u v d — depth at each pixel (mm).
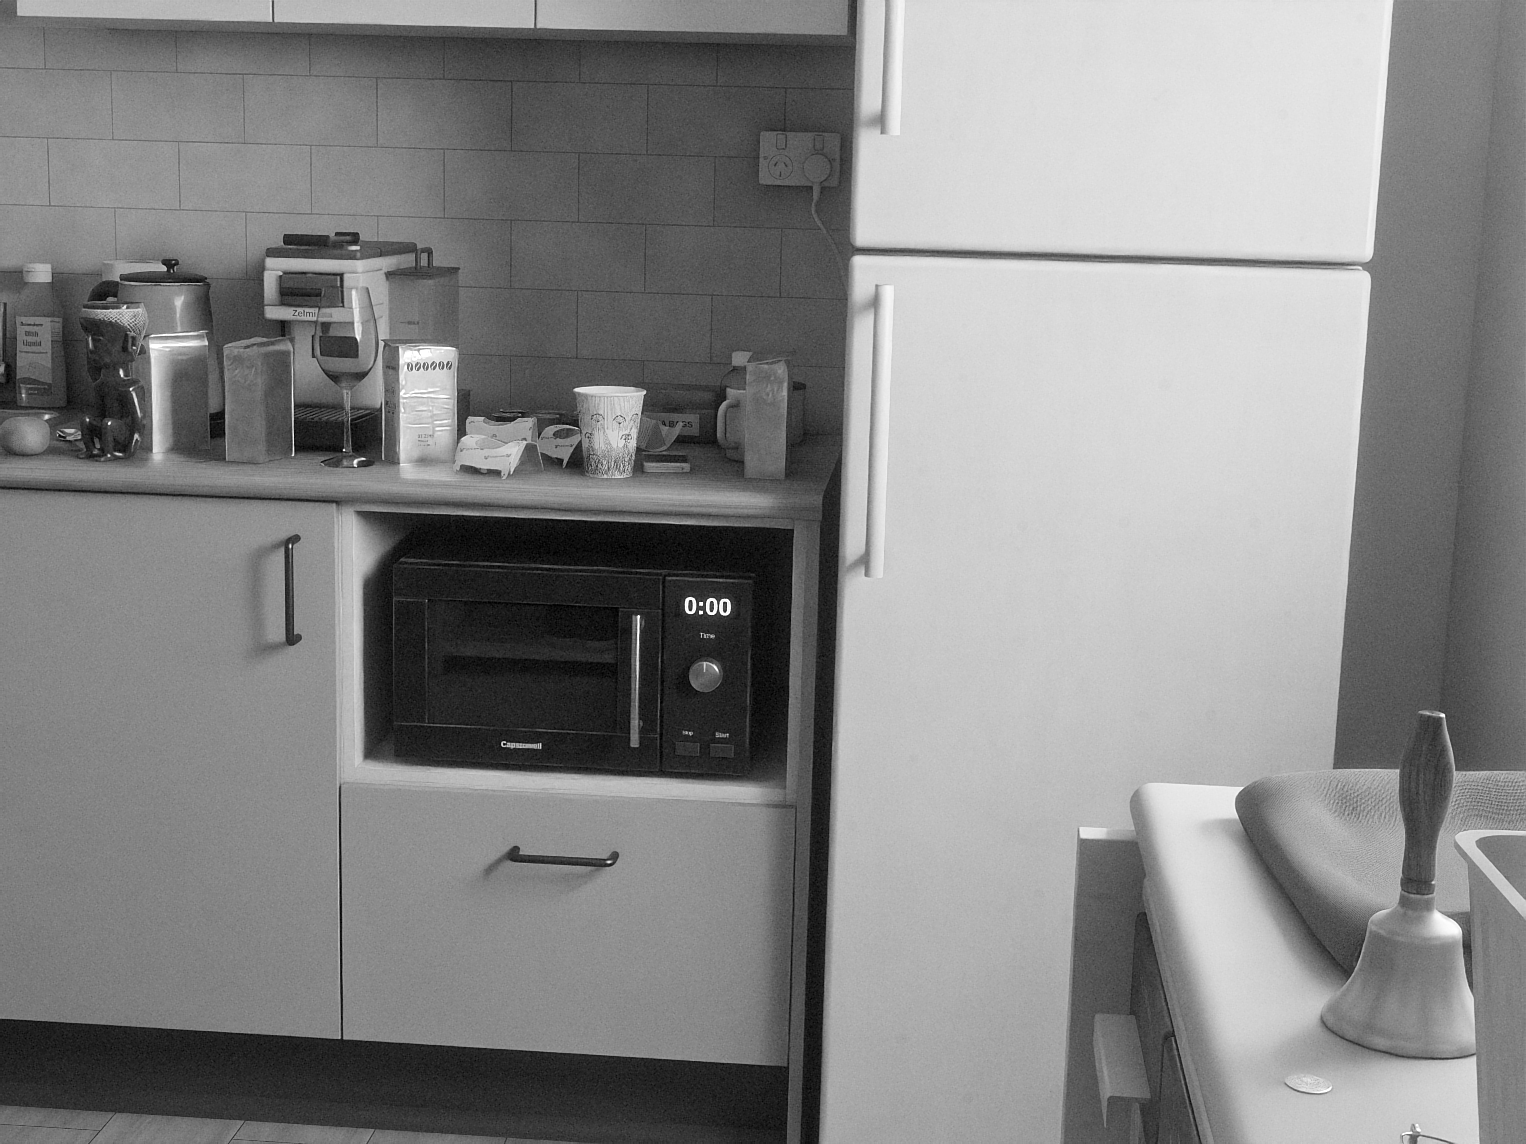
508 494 2745
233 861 2890
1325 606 2614
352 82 3258
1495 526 3004
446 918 2878
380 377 3060
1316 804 1384
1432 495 3236
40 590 2845
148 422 2926
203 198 3310
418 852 2865
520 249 3281
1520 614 2855
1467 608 3144
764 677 3023
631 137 3236
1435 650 3278
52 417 3290
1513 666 2879
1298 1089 1021
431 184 3275
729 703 2815
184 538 2814
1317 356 2562
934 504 2634
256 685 2842
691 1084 2976
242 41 3261
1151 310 2569
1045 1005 2737
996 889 2715
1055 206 2557
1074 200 2554
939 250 2643
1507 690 2904
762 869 2827
